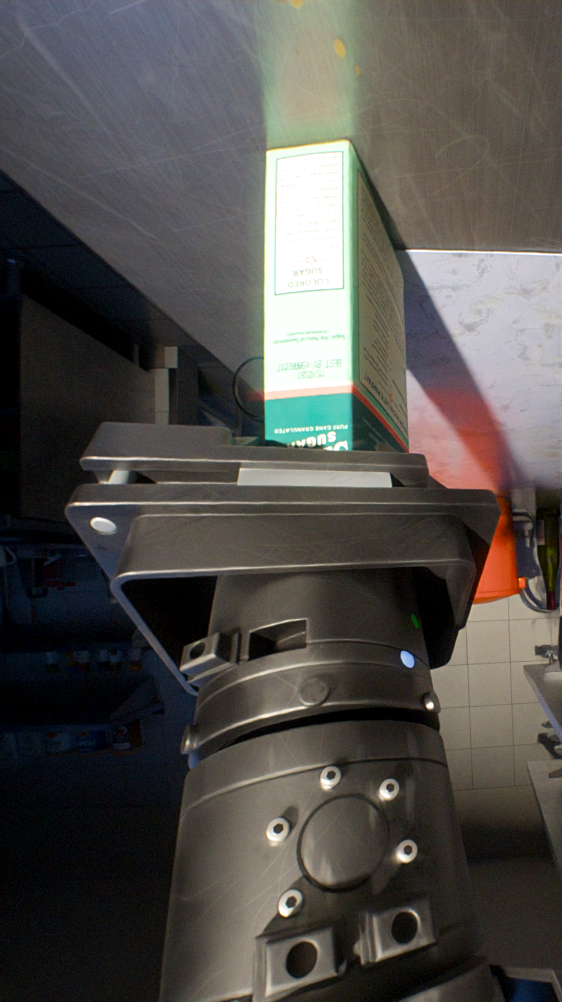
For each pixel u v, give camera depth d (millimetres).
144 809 1812
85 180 172
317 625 90
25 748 1639
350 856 65
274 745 73
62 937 1449
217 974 55
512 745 1958
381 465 121
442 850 77
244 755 73
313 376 164
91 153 161
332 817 68
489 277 255
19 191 997
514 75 146
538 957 1405
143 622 96
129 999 1227
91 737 1627
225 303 267
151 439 105
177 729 1823
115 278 1358
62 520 1343
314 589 96
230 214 200
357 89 148
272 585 95
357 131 164
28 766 1765
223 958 56
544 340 330
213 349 321
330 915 60
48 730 1497
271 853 63
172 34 124
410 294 268
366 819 70
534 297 276
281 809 67
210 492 98
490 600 1021
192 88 142
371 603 101
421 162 179
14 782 1758
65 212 187
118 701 1799
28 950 1376
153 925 1537
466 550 114
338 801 70
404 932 60
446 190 194
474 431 541
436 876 72
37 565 1651
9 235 1128
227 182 182
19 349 1198
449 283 259
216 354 329
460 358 354
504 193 197
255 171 178
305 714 80
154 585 102
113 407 1566
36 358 1250
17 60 123
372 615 99
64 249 1209
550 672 1204
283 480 110
